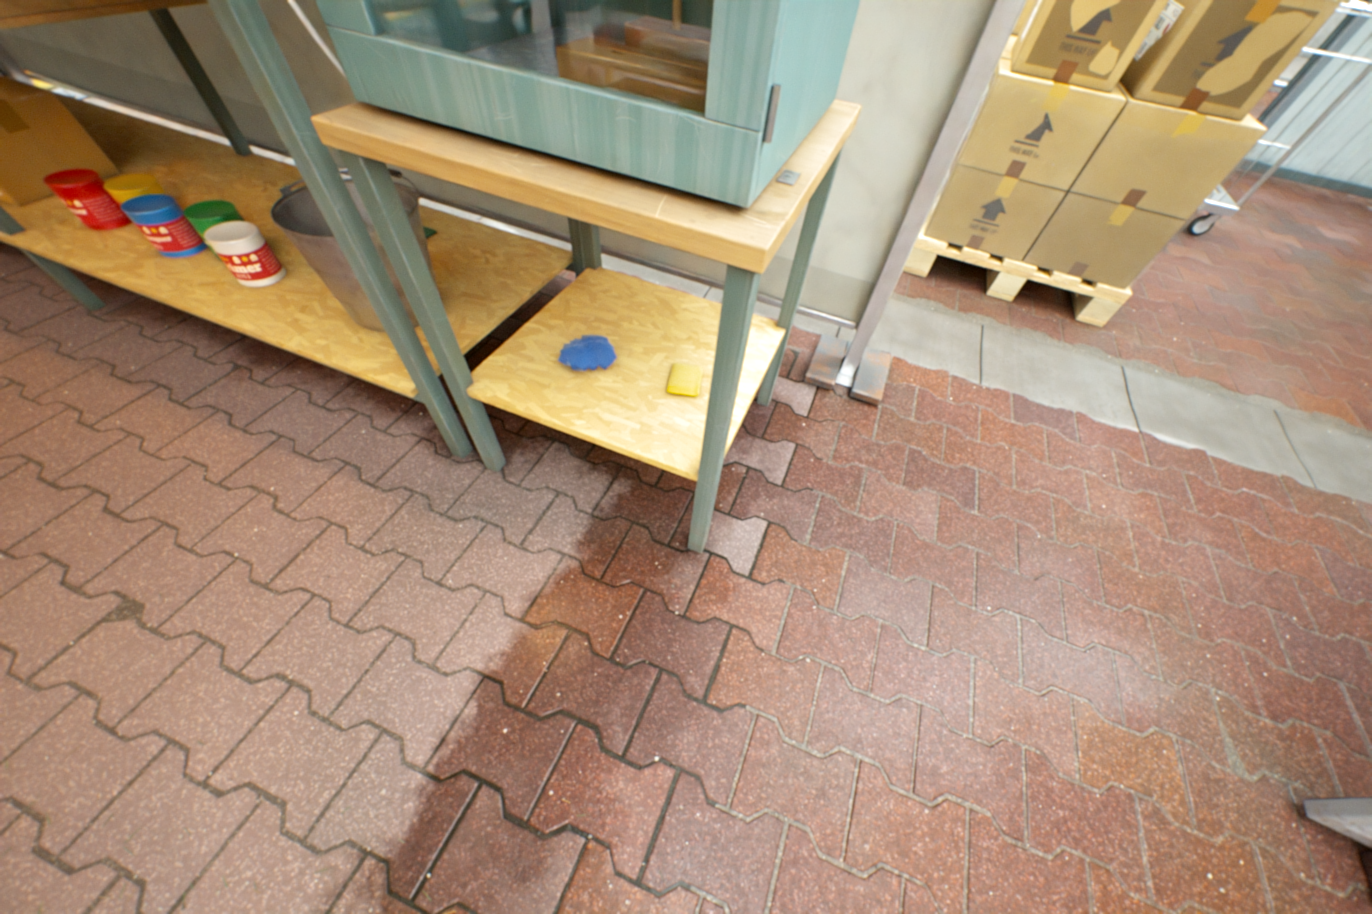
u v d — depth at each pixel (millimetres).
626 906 702
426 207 1456
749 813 785
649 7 770
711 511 955
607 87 510
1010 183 1621
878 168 1108
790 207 549
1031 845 796
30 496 998
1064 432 1438
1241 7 1207
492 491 1115
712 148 478
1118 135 1442
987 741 889
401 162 572
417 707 831
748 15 394
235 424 1161
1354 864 824
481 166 537
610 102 482
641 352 1061
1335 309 2116
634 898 708
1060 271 1758
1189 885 784
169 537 973
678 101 524
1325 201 3024
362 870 699
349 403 1236
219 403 1196
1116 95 1406
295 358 1316
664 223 505
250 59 555
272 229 1303
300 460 1116
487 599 959
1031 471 1325
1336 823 818
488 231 1406
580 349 988
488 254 1331
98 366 1229
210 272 1164
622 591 997
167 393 1199
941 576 1093
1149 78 1348
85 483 1029
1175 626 1073
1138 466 1379
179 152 1517
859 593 1047
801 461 1265
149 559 942
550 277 1308
